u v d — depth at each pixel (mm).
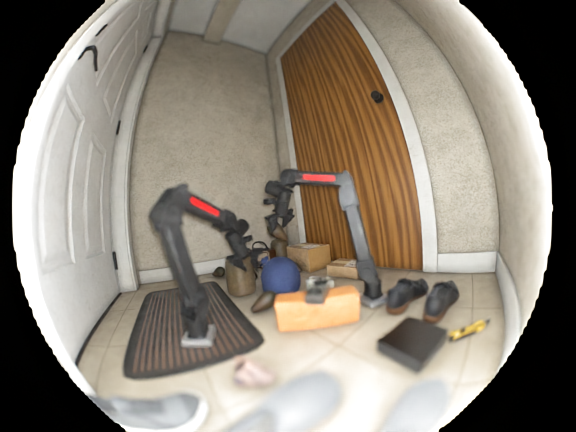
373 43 675
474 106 353
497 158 280
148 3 376
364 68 778
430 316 308
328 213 1130
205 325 405
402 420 68
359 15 684
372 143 828
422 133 611
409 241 697
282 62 1432
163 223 355
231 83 1408
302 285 783
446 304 313
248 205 1384
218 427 127
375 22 622
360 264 523
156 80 1004
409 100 628
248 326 473
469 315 246
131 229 877
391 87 673
